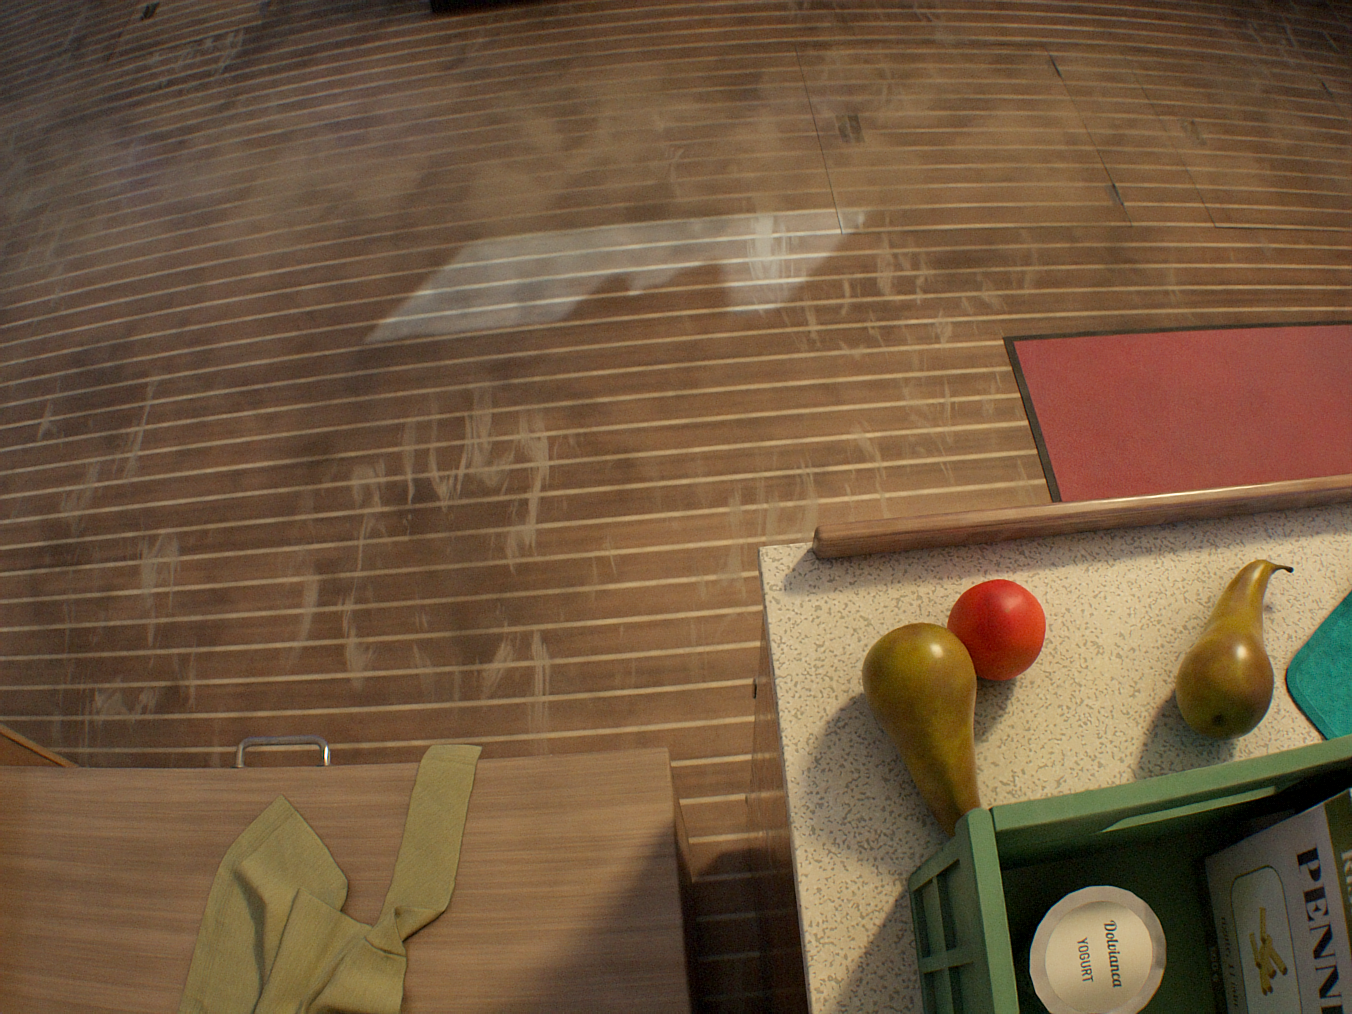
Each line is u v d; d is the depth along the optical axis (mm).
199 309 1846
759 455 1654
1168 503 601
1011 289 1806
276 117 2112
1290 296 1804
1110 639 587
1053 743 559
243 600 1555
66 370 1795
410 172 1991
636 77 2106
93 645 1519
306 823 939
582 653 1506
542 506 1621
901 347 1748
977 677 580
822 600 605
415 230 1911
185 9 2395
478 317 1802
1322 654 573
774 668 587
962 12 2219
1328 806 370
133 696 1478
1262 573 576
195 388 1756
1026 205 1907
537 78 2118
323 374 1756
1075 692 573
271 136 2080
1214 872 486
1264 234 1882
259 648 1516
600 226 1895
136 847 923
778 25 2189
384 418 1708
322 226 1931
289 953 855
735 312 1789
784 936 702
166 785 956
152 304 1861
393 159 2013
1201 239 1871
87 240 1968
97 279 1907
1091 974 436
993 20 2206
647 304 1803
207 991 854
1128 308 1786
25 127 2209
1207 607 594
